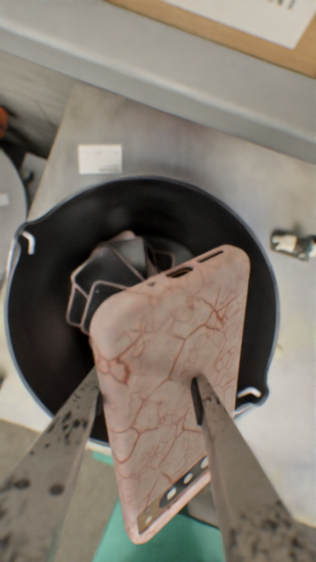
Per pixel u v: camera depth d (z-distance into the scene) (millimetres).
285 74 135
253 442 658
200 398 150
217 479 109
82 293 553
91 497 1549
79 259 596
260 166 657
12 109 1071
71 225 487
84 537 1549
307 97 135
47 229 452
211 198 426
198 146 655
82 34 133
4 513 85
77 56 135
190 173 655
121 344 126
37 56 146
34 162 1015
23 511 86
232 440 123
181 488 211
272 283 434
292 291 659
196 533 712
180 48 134
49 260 500
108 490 1551
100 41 133
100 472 1550
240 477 106
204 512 1561
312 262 660
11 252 428
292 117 135
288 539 88
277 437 659
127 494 174
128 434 151
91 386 147
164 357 146
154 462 175
